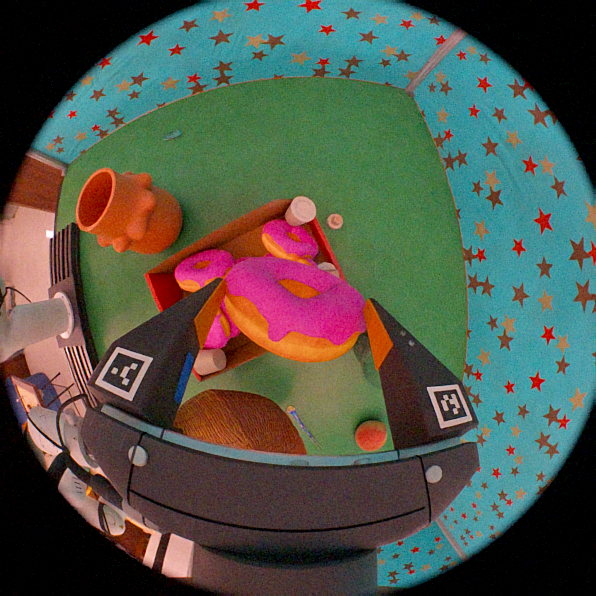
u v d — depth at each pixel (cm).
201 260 34.1
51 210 58.8
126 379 5.1
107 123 27.4
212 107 36.1
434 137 41.6
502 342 35.4
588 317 10.5
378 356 10.3
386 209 43.0
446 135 37.0
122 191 18.7
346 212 42.2
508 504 14.8
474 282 44.0
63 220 33.1
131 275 38.5
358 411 47.2
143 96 26.3
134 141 34.3
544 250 21.0
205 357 31.5
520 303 29.5
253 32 18.3
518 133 16.3
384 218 43.2
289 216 34.7
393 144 41.7
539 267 23.1
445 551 22.3
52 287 30.7
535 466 13.9
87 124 21.8
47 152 16.4
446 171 43.2
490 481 27.6
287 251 32.4
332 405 46.2
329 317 11.3
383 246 43.8
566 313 16.6
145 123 34.0
